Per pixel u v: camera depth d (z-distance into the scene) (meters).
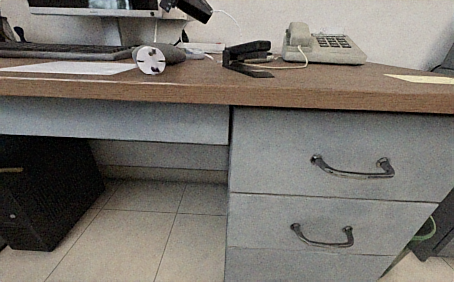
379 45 0.785
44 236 0.736
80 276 0.705
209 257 0.780
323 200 0.359
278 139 0.300
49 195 0.748
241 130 0.295
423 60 0.805
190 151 1.081
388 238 0.405
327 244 0.359
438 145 0.293
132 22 0.783
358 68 0.412
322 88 0.223
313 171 0.328
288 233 0.411
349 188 0.342
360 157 0.310
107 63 0.365
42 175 0.717
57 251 0.784
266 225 0.401
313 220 0.387
